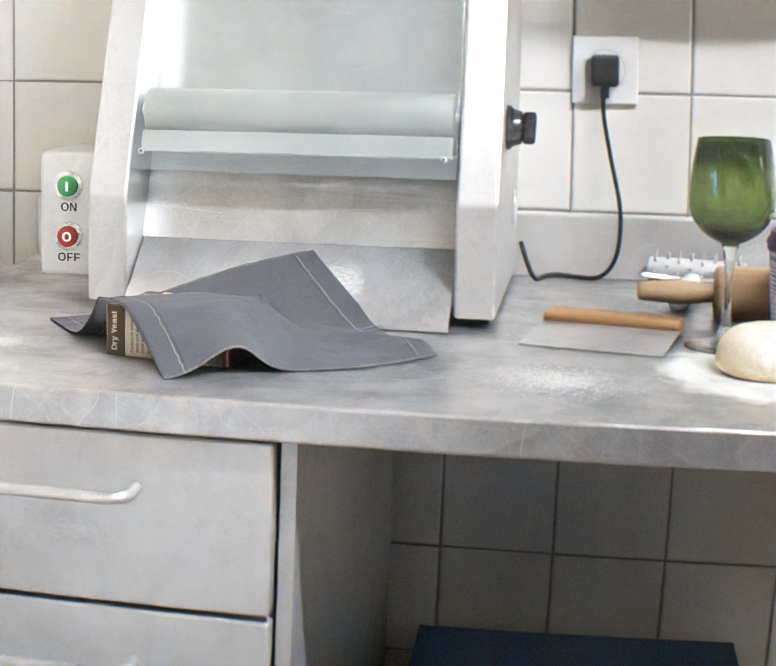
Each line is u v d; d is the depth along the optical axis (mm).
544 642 2022
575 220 2054
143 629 1504
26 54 2296
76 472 1510
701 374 1501
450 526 2166
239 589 1470
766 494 2022
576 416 1359
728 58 1988
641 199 2043
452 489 2161
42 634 1539
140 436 1487
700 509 2053
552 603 2129
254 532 1460
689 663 1924
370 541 1953
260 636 1468
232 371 1553
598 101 2040
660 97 2022
